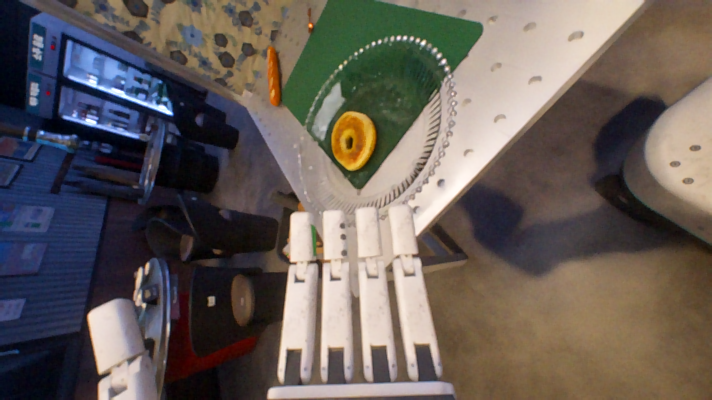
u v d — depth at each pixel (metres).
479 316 0.842
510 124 0.263
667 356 0.564
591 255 0.677
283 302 1.323
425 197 0.318
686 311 0.556
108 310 0.104
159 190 3.901
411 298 0.111
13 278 2.105
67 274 2.354
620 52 0.702
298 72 0.608
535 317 0.739
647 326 0.591
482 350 0.820
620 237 0.645
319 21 0.577
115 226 3.010
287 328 0.109
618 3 0.218
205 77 0.719
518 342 0.757
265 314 1.224
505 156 0.866
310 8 0.619
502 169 0.866
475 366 0.826
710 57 0.590
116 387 0.093
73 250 2.550
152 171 2.387
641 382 0.584
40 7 0.480
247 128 2.626
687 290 0.560
